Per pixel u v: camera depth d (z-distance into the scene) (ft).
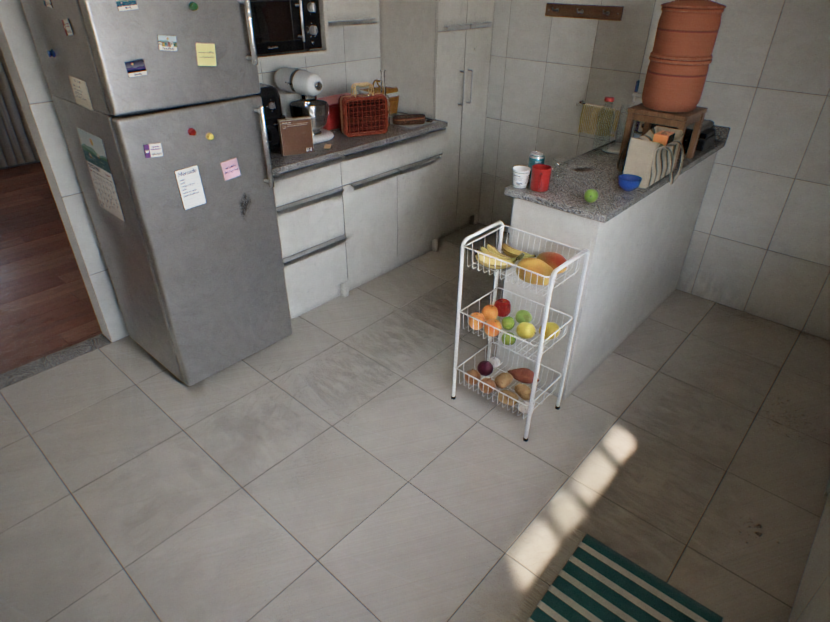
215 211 7.570
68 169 8.046
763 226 9.777
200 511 6.587
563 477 7.083
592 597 5.711
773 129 9.116
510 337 7.043
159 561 6.027
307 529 6.393
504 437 7.680
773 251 9.830
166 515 6.535
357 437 7.648
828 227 9.133
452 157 12.241
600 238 7.014
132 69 6.145
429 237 12.161
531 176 7.308
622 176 7.481
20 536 6.274
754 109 9.186
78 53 6.201
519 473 7.131
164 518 6.499
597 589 5.785
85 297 10.797
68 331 9.788
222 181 7.484
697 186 9.637
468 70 11.532
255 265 8.412
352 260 10.563
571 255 7.255
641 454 7.431
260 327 8.939
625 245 7.861
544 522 6.500
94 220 8.229
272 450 7.427
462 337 9.750
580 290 7.093
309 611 5.575
